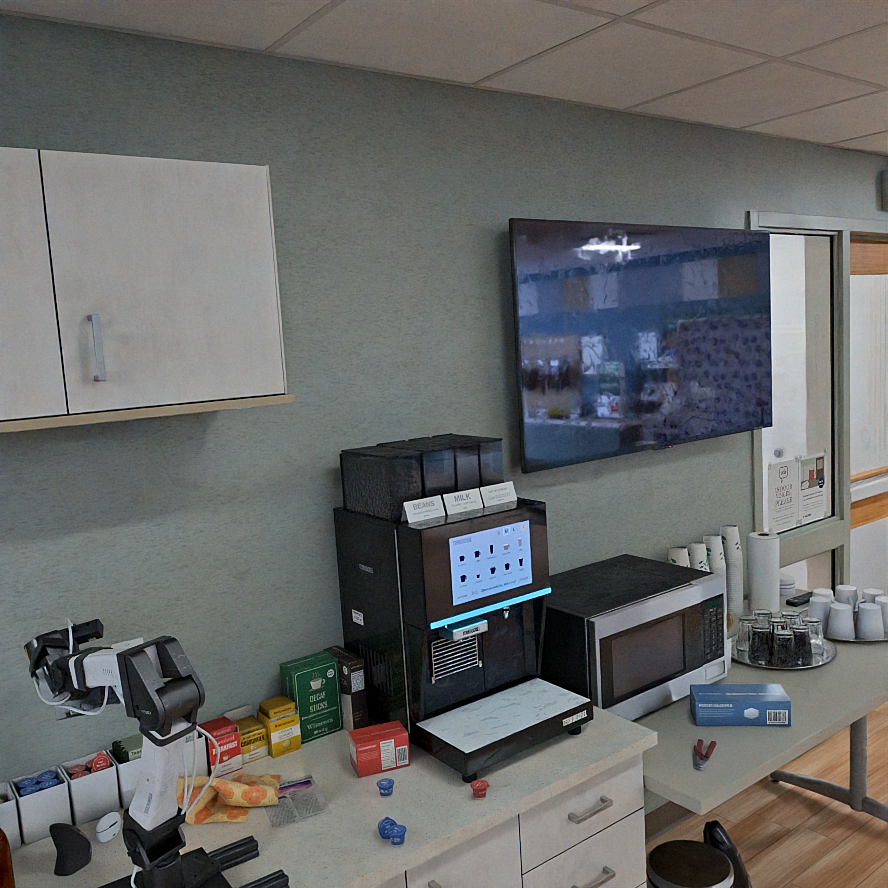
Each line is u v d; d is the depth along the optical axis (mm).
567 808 1843
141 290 1488
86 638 1618
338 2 1692
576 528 2675
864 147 3484
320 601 2142
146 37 1801
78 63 1724
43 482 1736
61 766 1768
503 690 2068
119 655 1321
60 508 1759
